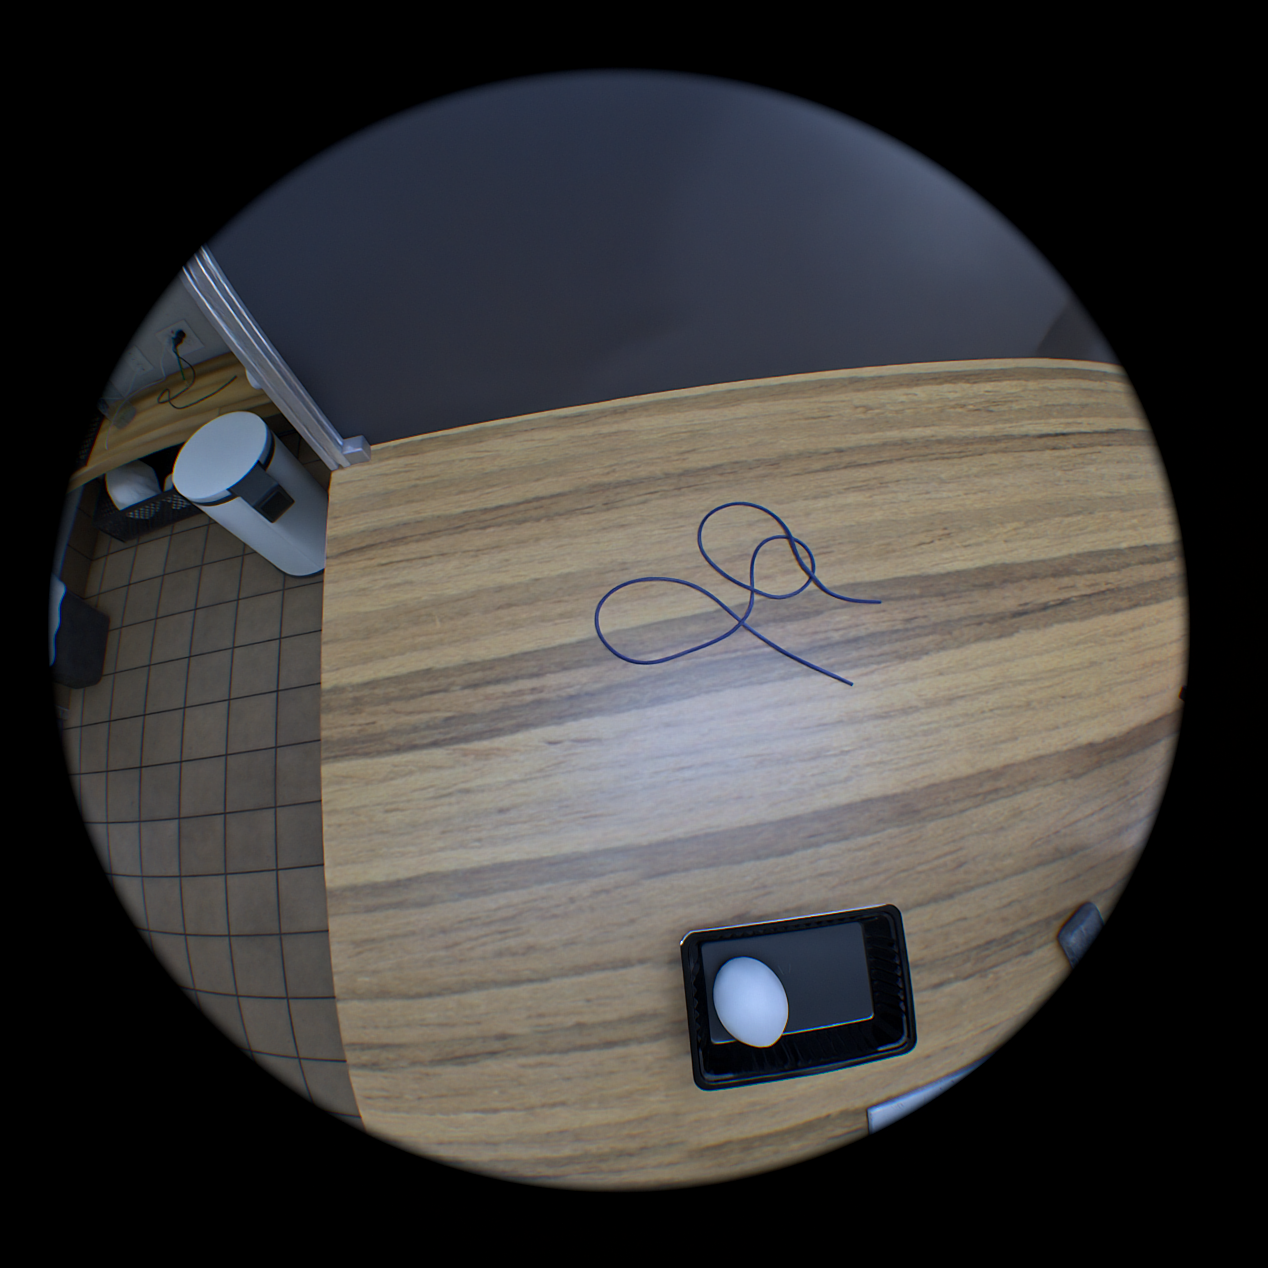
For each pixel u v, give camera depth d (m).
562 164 0.393
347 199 0.377
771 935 0.452
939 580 0.575
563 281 0.507
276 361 0.505
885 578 0.578
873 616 0.562
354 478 0.657
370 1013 0.435
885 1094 0.390
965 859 0.466
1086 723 0.506
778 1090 0.401
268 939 1.064
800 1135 0.382
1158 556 0.577
